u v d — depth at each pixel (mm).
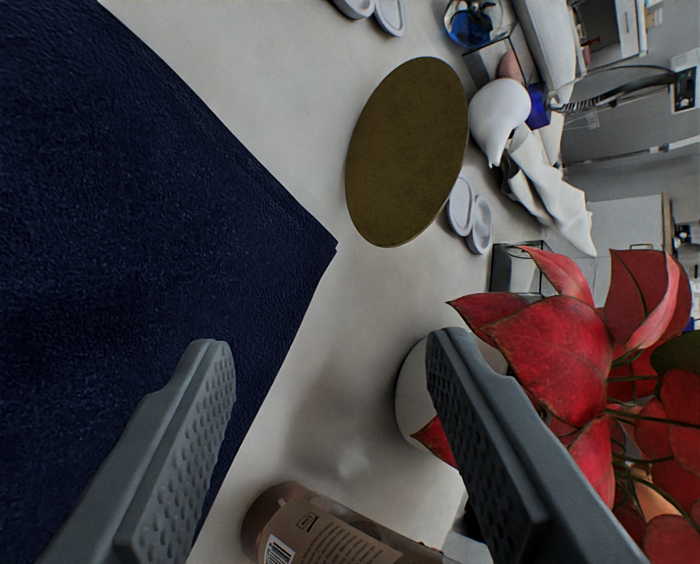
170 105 195
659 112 2371
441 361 99
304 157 292
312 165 298
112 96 173
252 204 235
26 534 145
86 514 50
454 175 274
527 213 660
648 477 251
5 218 143
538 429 67
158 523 55
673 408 197
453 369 89
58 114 156
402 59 390
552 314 225
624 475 225
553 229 705
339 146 319
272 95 270
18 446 145
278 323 249
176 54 218
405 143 301
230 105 245
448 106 295
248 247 234
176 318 203
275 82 271
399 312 376
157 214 195
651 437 248
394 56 380
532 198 571
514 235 606
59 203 159
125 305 183
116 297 180
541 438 64
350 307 327
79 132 164
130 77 178
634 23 1815
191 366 92
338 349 316
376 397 351
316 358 299
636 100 2391
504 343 224
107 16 167
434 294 422
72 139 162
